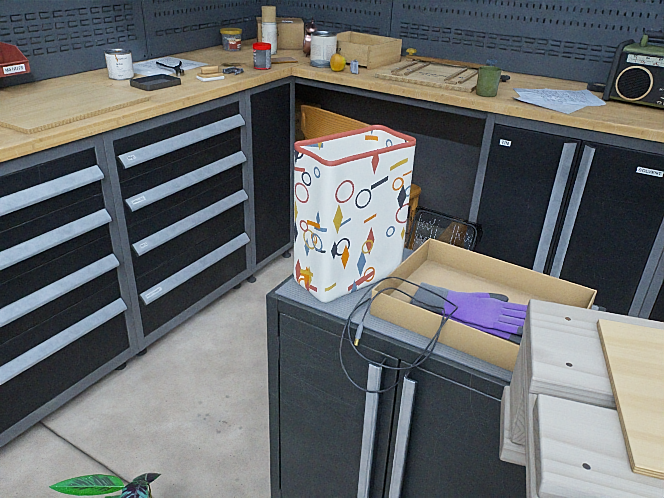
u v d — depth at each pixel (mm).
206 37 2681
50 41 2051
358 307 1087
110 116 1736
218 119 2146
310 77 2391
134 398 2023
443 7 2509
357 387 1045
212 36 2712
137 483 1319
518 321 1022
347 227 1043
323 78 2359
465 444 1017
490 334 1024
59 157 1628
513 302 1114
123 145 1807
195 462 1795
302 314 1092
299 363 1158
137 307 2068
